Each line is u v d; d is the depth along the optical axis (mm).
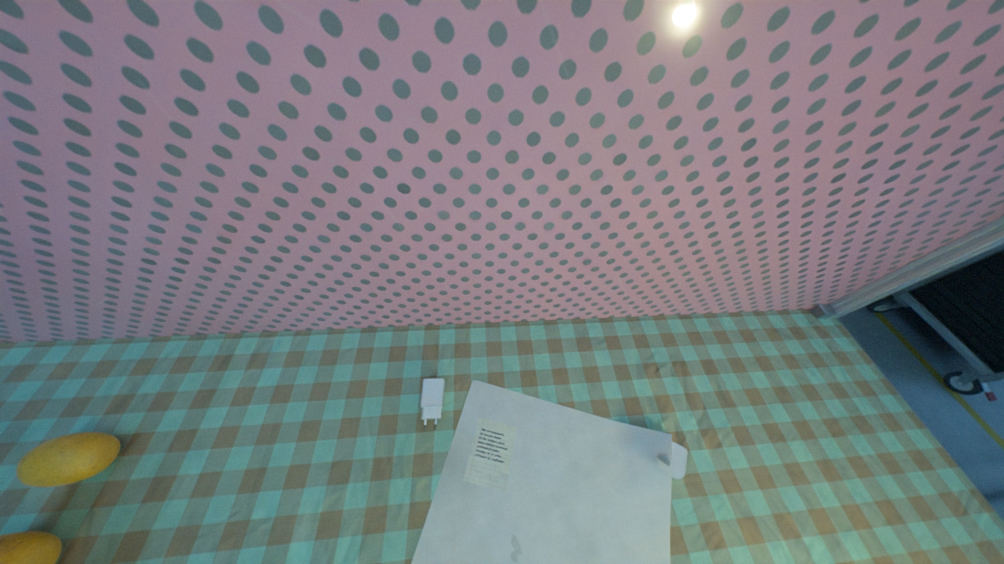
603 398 566
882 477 521
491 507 457
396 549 422
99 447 430
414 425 515
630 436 521
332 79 242
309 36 218
